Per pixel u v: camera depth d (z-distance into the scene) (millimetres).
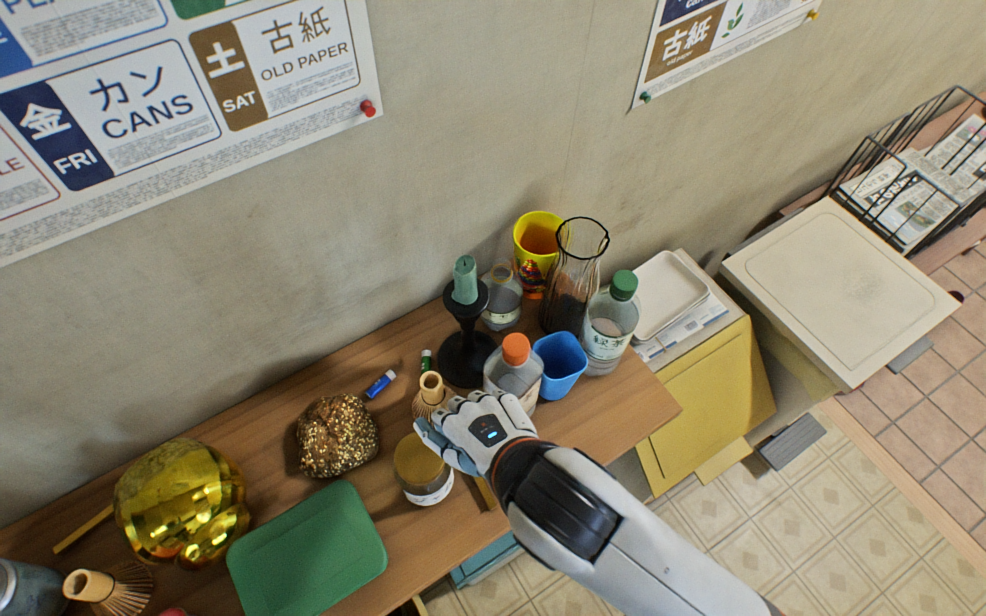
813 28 927
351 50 502
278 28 452
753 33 837
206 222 557
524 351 629
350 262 725
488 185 764
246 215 577
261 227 600
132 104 435
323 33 476
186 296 615
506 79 635
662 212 1152
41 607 643
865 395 1705
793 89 1057
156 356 659
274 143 530
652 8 679
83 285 533
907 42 1187
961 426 1655
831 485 1572
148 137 461
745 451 1215
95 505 751
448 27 542
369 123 576
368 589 701
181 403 751
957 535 1507
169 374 695
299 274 689
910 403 1689
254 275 648
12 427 618
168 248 555
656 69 772
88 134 434
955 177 1544
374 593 699
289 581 623
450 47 560
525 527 382
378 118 577
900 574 1461
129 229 516
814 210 1286
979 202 1336
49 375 592
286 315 734
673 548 404
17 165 422
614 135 841
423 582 705
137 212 506
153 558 628
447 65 575
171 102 450
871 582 1452
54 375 596
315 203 617
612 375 842
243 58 455
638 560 395
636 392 828
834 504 1547
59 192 454
